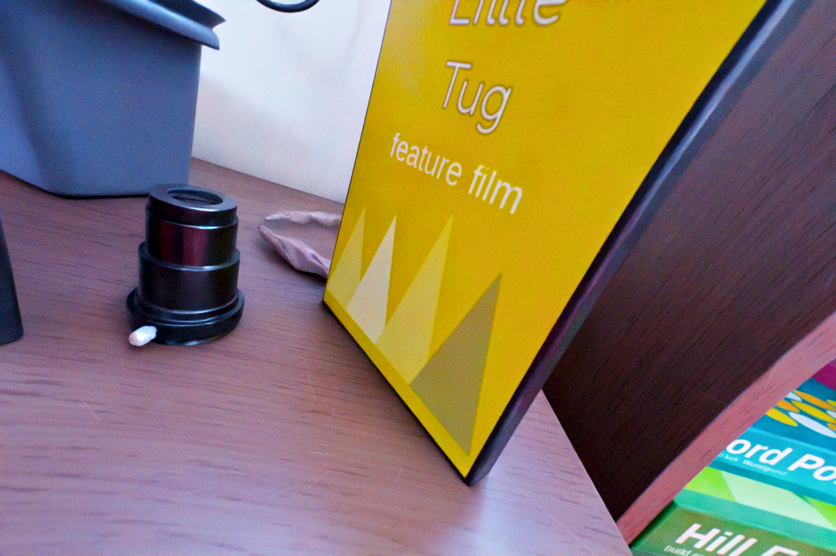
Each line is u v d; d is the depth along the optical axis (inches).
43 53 7.51
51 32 7.44
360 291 6.94
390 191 6.04
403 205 5.79
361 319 6.96
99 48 8.09
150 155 10.05
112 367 5.08
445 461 5.34
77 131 8.39
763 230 6.99
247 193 13.86
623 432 8.61
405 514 4.45
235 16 14.31
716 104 2.93
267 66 15.03
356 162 6.82
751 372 6.53
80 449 4.09
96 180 9.17
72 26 7.62
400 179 5.82
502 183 4.33
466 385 4.93
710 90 2.90
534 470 5.76
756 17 2.75
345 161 16.81
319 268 8.88
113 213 9.07
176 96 9.84
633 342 8.99
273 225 11.70
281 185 16.53
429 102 5.22
